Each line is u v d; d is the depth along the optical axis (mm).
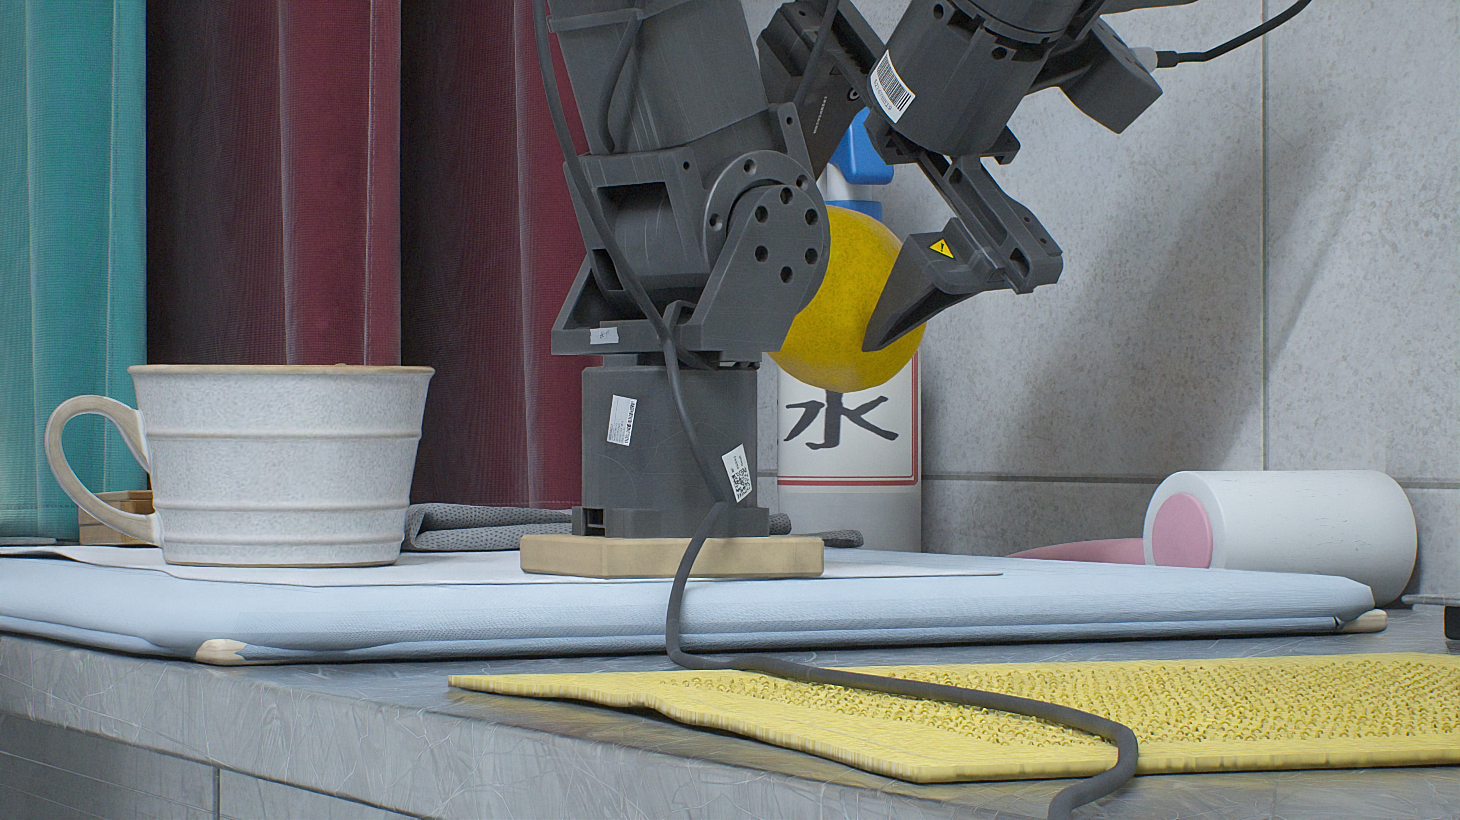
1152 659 1111
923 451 1804
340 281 1787
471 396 1949
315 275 1785
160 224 2017
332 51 1793
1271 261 1536
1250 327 1550
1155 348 1616
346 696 952
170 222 2007
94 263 1730
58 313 1726
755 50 1972
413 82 2012
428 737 894
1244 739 769
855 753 736
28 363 1810
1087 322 1667
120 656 1133
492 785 857
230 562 1309
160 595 1131
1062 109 1687
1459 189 1422
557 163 1847
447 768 883
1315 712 842
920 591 1181
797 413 1732
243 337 1889
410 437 1335
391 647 1088
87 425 1726
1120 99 1443
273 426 1299
